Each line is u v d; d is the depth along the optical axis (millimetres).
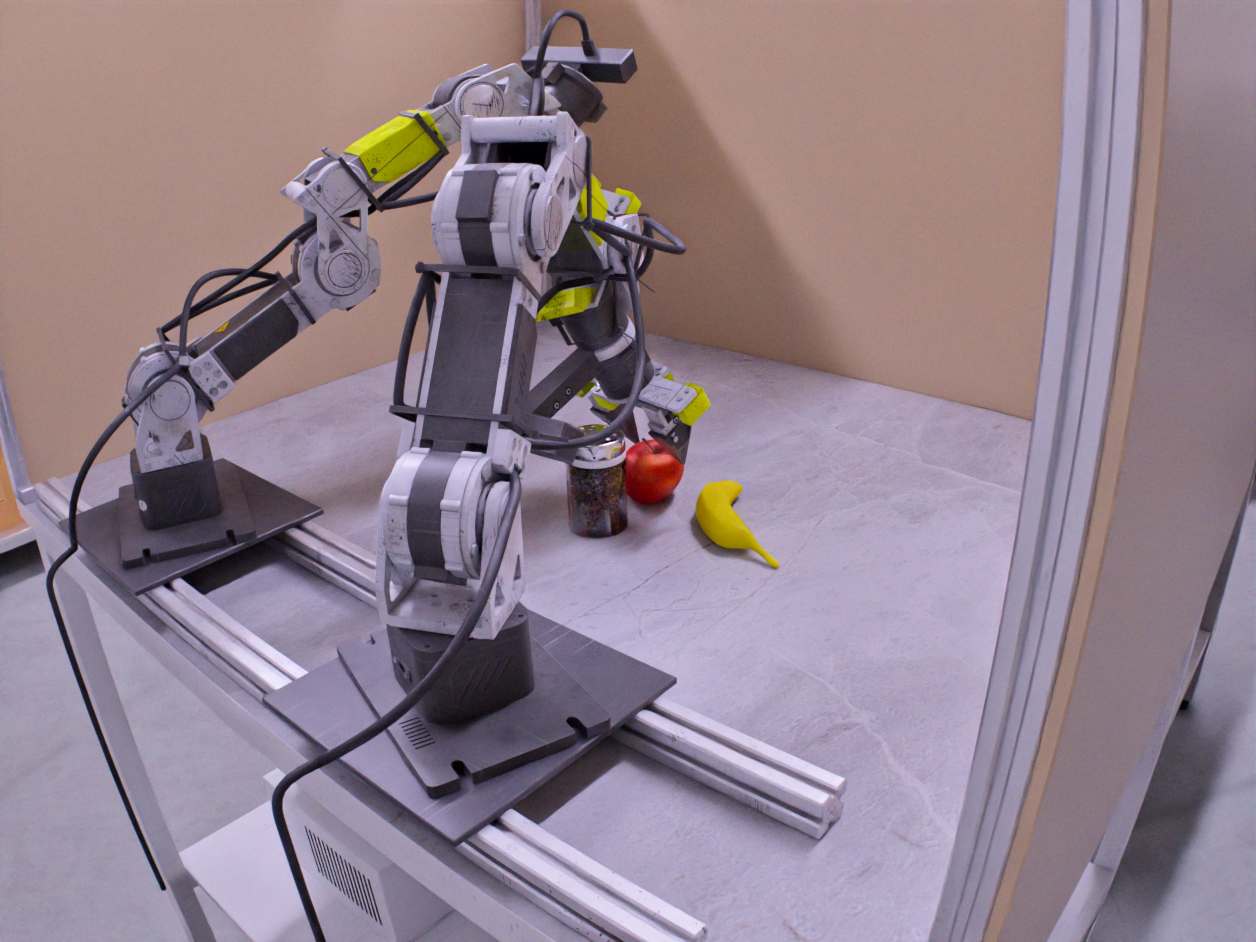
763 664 742
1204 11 224
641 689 658
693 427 1186
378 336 1424
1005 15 1036
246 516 886
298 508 921
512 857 524
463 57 1407
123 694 2037
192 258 1158
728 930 507
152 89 1050
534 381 1353
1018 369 1180
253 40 1137
